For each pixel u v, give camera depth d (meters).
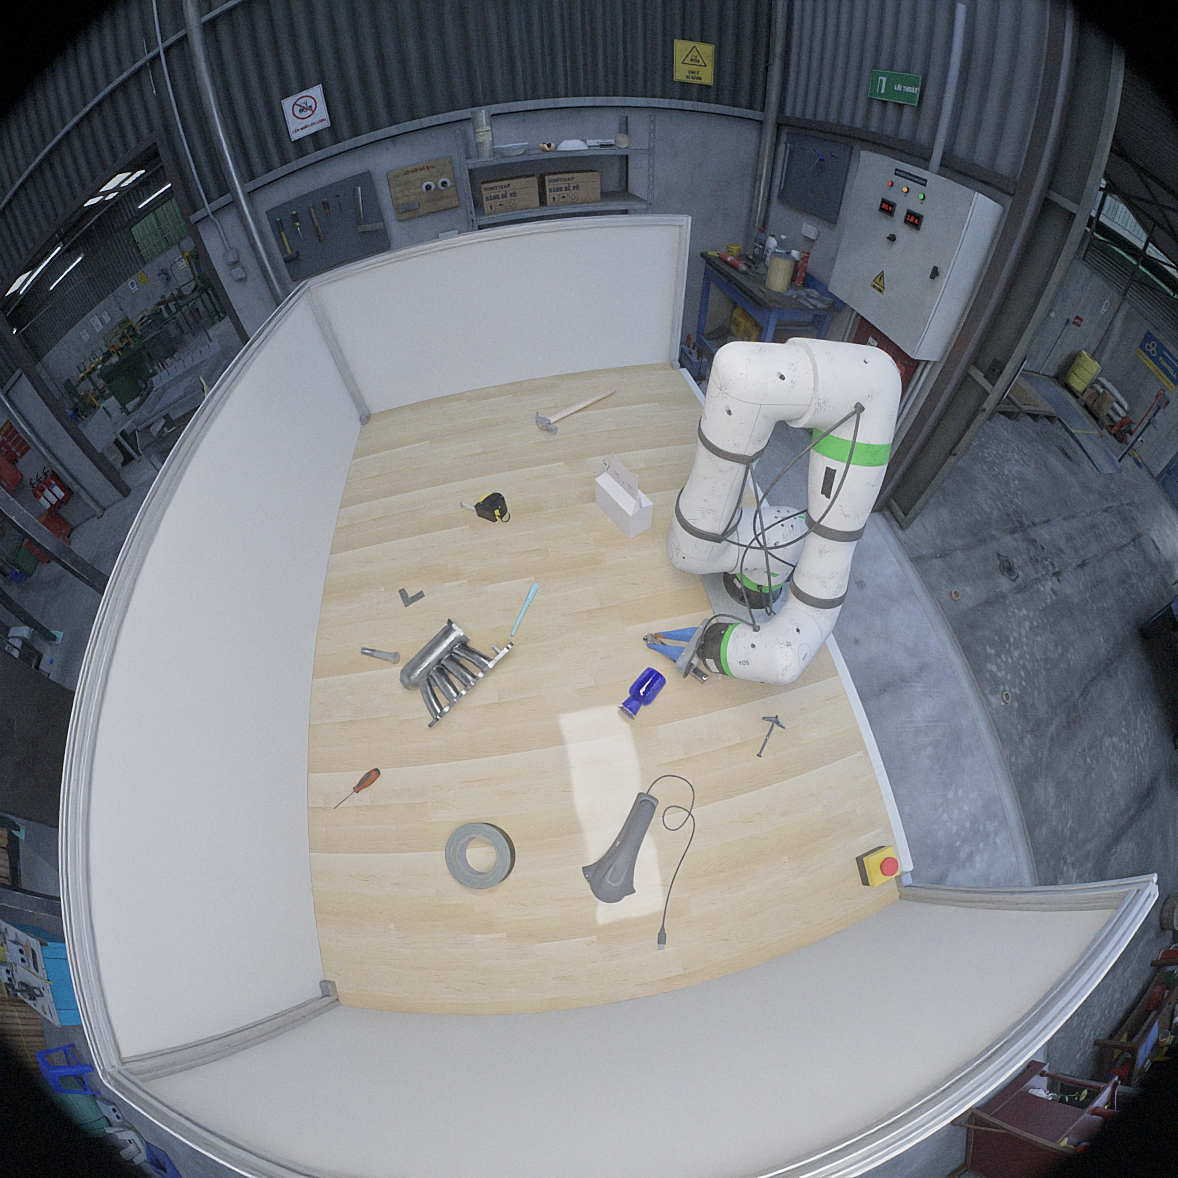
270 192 1.452
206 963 0.314
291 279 1.973
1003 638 1.723
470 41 1.056
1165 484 2.445
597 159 1.861
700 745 0.842
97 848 0.235
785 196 1.914
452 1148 0.167
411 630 1.004
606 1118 0.231
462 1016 0.539
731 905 0.663
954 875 1.162
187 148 0.884
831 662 0.920
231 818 0.527
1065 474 2.479
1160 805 0.888
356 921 0.639
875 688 1.663
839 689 0.884
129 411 4.022
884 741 1.532
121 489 2.651
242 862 0.508
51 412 1.621
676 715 0.879
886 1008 0.288
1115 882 0.170
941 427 1.681
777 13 0.873
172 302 5.075
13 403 1.247
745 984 0.521
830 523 0.593
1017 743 1.415
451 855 0.691
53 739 0.525
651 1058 0.354
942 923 0.424
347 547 1.152
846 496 0.550
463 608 1.033
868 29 0.602
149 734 0.405
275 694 0.771
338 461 1.258
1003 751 1.410
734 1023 0.400
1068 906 0.224
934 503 2.241
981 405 1.388
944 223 0.910
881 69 0.749
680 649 0.846
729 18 0.995
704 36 1.137
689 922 0.651
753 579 0.912
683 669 0.814
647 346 1.519
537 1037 0.454
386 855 0.724
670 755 0.834
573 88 1.442
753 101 1.526
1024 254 0.832
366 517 1.211
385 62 1.032
